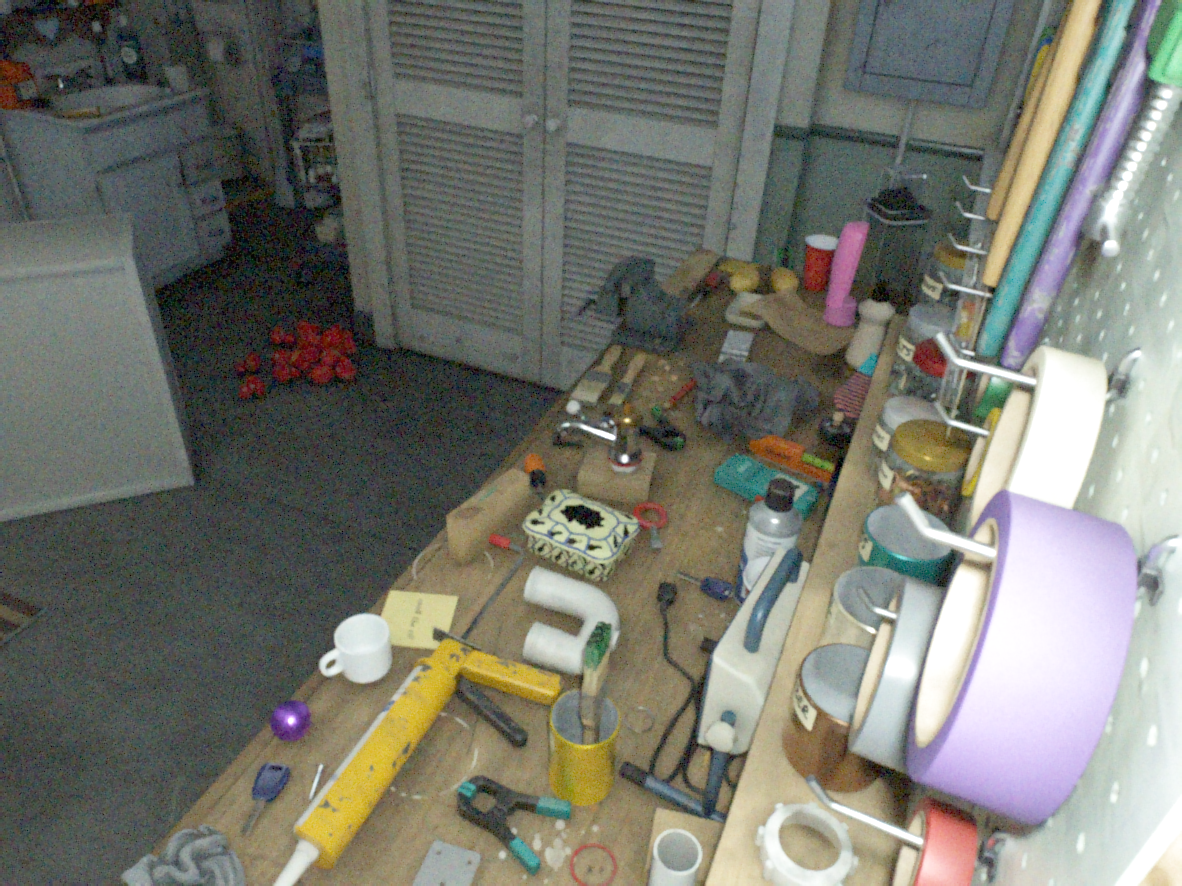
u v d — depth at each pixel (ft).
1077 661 0.792
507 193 9.646
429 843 2.816
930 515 2.520
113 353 7.974
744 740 2.706
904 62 7.329
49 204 11.533
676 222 9.062
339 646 3.210
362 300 11.293
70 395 8.029
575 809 2.938
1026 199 2.029
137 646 7.190
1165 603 0.802
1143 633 0.835
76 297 7.587
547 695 3.234
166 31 15.024
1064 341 1.686
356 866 2.743
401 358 11.296
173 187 12.030
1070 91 1.890
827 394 5.261
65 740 6.434
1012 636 0.808
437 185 9.993
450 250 10.343
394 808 2.911
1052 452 1.118
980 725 0.819
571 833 2.867
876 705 1.432
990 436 1.660
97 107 10.633
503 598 3.734
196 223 12.606
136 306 7.771
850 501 2.954
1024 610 0.812
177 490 8.877
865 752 1.501
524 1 8.443
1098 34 1.522
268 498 8.847
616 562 3.869
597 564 3.773
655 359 5.521
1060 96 1.900
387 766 2.874
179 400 9.243
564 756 2.823
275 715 3.046
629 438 4.204
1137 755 0.767
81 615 7.440
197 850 2.686
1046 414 1.128
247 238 14.308
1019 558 0.837
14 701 6.694
